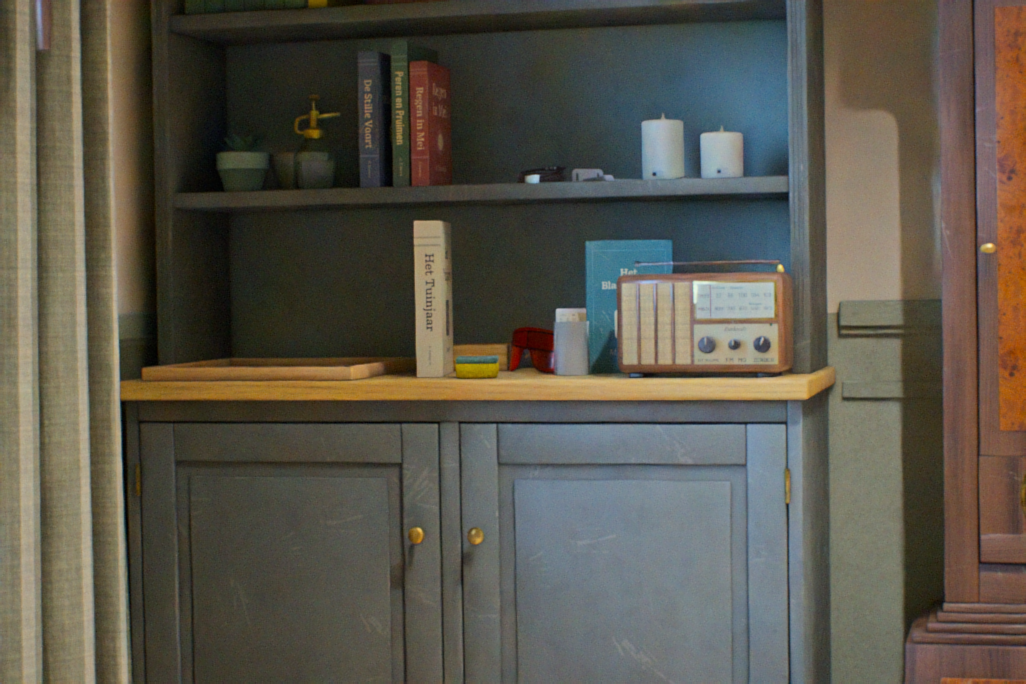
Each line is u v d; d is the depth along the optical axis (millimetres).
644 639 3089
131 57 3438
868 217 3376
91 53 2717
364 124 3331
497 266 3521
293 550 3228
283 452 3224
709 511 3057
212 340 3566
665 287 3078
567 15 3292
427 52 3422
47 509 2625
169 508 3277
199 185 3516
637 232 3457
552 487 3117
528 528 3129
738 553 3053
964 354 3117
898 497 3379
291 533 3228
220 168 3443
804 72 3126
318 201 3342
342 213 3590
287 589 3233
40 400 2620
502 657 3152
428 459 3163
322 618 3220
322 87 3591
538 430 3117
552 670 3128
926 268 3355
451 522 3159
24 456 2543
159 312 3412
